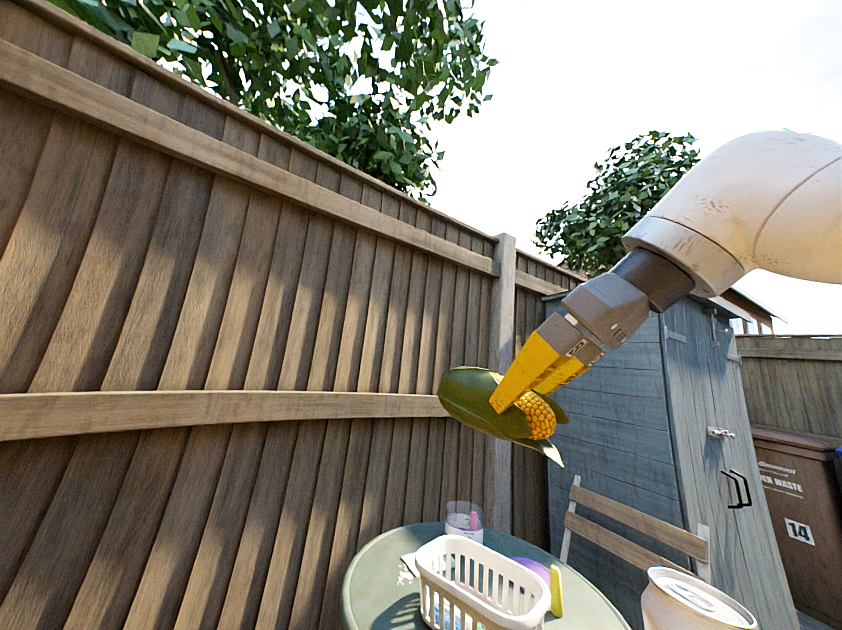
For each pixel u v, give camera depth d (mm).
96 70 853
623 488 1372
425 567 665
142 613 802
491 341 1570
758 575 1506
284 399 951
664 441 1300
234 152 951
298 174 1092
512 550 954
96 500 773
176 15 3711
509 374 285
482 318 1556
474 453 1424
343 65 4353
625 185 6927
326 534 1032
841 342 2997
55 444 749
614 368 1466
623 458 1386
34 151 784
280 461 972
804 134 239
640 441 1353
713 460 1459
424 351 1322
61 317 763
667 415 1311
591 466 1469
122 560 789
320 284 1096
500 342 1536
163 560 822
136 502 802
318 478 1024
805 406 3056
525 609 684
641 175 7097
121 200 838
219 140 977
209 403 851
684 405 1377
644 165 6776
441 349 1379
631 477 1357
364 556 850
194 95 951
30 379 741
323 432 1053
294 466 988
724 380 1704
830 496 2539
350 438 1095
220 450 895
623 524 1356
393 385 1223
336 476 1064
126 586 794
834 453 2753
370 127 4354
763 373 3240
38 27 818
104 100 818
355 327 1152
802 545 2568
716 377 1645
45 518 734
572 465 1528
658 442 1312
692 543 1107
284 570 960
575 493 1391
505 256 1632
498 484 1418
